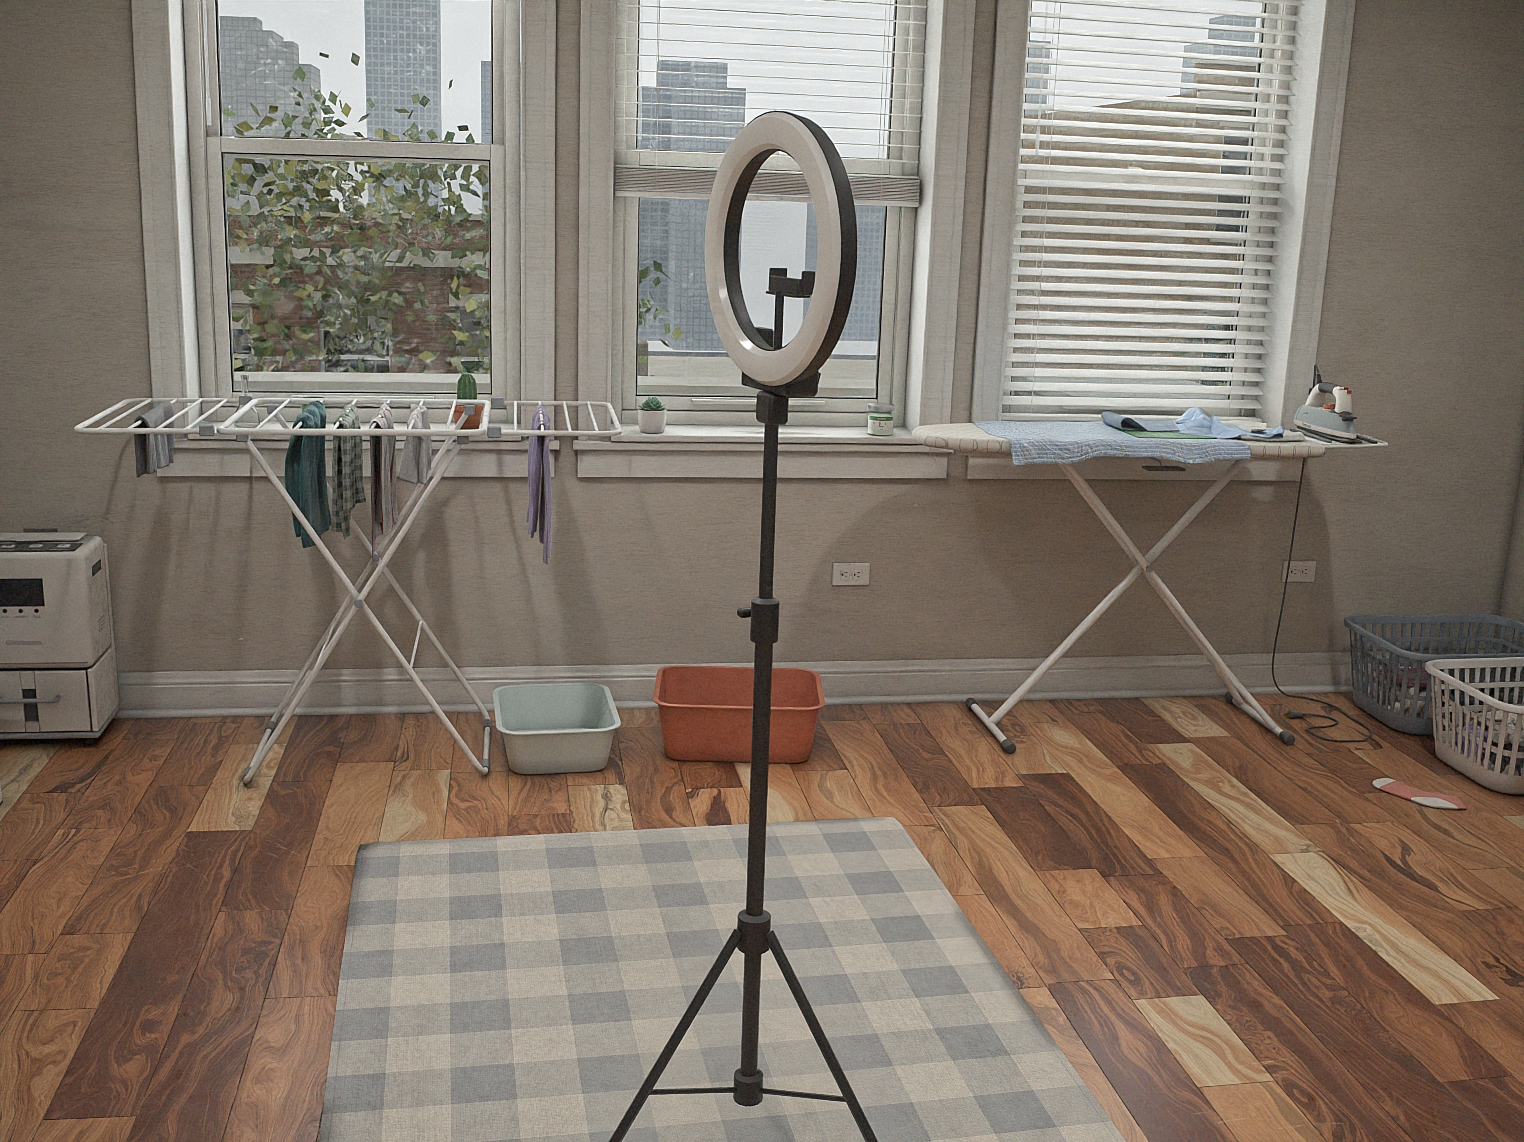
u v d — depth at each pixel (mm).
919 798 3808
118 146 3805
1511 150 4436
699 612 4384
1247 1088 2575
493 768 3902
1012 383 4494
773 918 3137
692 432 4263
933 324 4268
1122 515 4527
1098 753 4166
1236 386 4624
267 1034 2633
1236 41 4346
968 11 4056
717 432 4279
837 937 3065
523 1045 2631
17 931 2949
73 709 3881
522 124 3947
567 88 3953
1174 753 4185
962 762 4064
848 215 1726
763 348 1906
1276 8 4412
